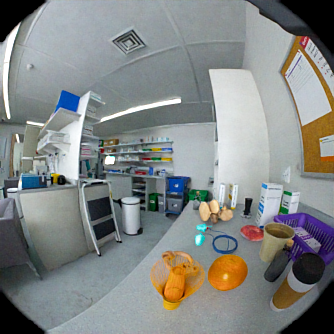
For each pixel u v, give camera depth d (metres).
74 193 0.970
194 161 2.851
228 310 0.060
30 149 1.425
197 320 0.056
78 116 1.015
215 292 0.110
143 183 2.867
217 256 0.218
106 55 0.732
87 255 0.955
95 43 0.528
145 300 0.103
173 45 0.678
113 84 1.282
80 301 0.313
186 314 0.072
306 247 0.064
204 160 2.752
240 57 0.637
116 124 2.992
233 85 0.706
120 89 1.428
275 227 0.188
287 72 0.197
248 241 0.250
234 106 0.721
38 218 0.561
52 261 0.539
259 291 0.072
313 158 0.187
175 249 0.265
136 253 1.199
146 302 0.099
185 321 0.058
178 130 3.018
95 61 0.777
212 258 0.214
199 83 1.261
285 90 0.286
